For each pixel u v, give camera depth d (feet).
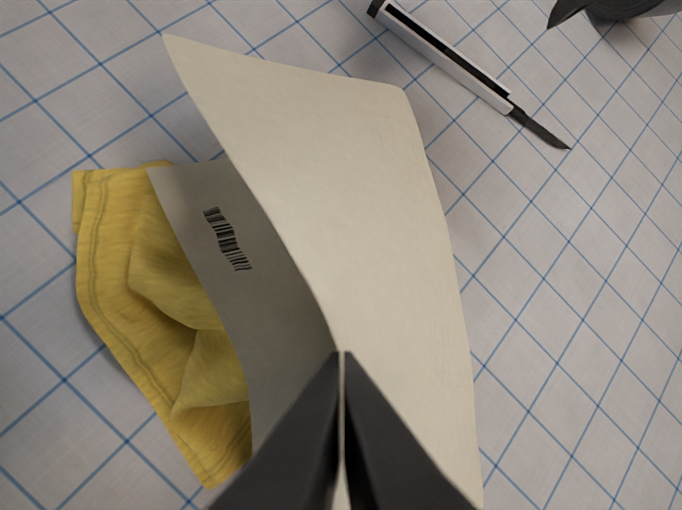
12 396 0.643
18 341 0.663
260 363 0.602
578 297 1.023
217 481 0.664
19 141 0.736
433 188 0.742
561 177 1.106
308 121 0.606
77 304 0.701
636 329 1.054
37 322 0.677
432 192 0.729
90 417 0.667
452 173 1.001
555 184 1.093
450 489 0.185
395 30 1.045
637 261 1.114
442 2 1.135
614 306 1.050
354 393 0.255
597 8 1.280
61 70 0.788
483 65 1.122
